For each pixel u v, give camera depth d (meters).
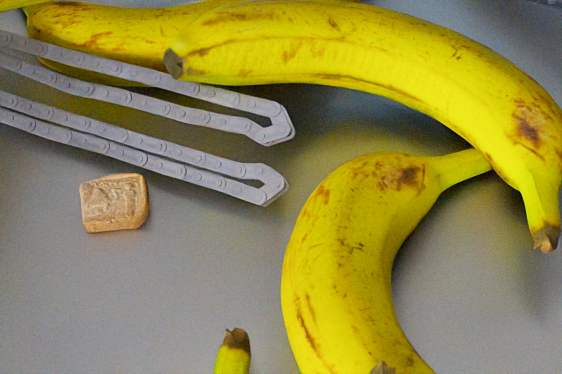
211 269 0.431
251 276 0.428
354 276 0.387
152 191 0.455
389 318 0.381
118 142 0.472
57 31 0.479
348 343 0.370
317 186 0.454
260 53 0.441
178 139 0.472
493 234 0.436
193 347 0.410
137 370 0.405
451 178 0.441
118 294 0.425
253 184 0.456
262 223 0.443
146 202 0.445
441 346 0.406
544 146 0.423
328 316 0.377
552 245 0.402
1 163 0.468
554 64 0.491
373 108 0.479
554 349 0.404
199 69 0.434
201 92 0.451
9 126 0.480
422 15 0.513
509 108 0.433
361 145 0.466
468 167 0.444
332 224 0.401
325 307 0.379
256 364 0.404
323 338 0.373
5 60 0.476
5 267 0.435
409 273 0.426
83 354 0.409
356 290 0.383
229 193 0.445
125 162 0.465
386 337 0.373
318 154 0.464
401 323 0.413
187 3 0.524
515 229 0.437
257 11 0.446
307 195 0.451
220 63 0.437
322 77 0.454
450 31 0.459
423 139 0.467
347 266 0.389
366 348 0.368
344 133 0.471
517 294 0.419
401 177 0.424
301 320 0.380
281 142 0.469
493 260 0.428
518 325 0.410
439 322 0.412
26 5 0.492
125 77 0.461
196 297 0.423
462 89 0.441
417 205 0.425
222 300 0.422
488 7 0.515
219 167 0.446
